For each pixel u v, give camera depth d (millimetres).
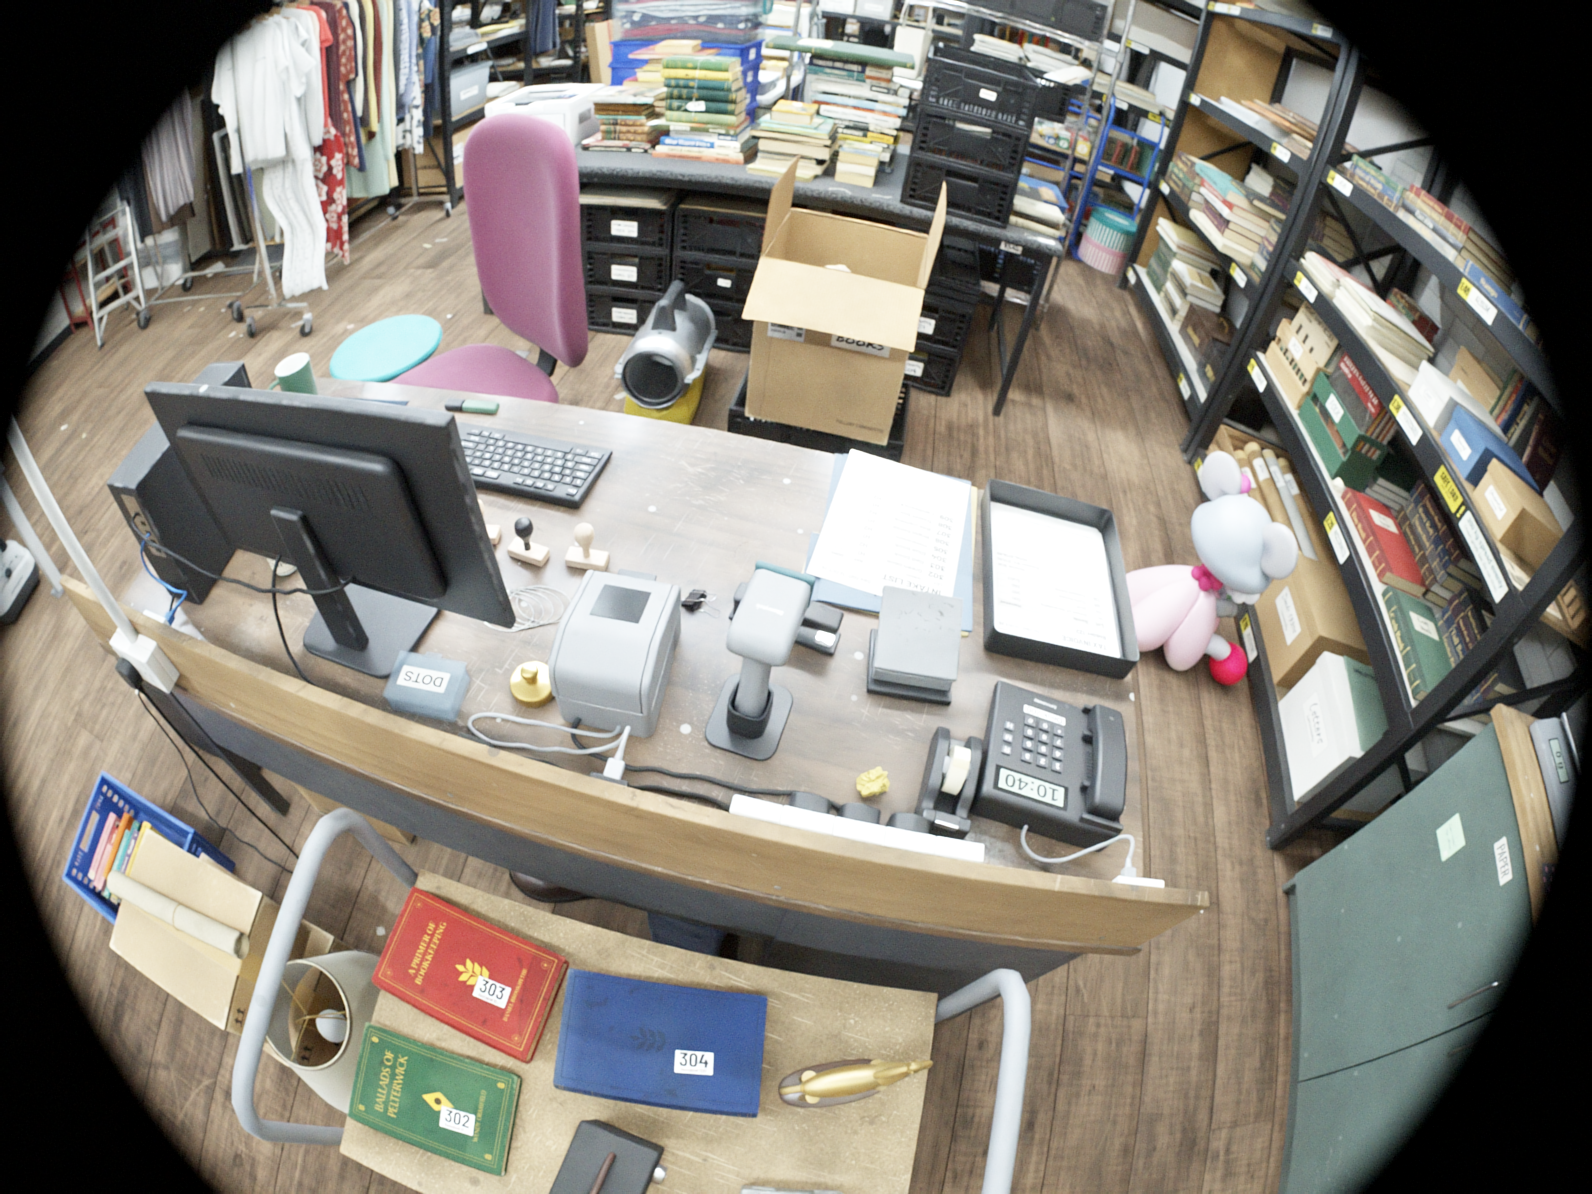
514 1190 581
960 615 957
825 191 2090
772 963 1161
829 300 1707
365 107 2326
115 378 2466
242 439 610
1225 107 2261
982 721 946
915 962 1009
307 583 774
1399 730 1219
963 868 652
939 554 1108
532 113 2143
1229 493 1699
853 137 2222
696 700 918
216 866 1054
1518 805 764
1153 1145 1164
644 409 2224
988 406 2705
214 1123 894
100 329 2614
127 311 2963
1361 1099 909
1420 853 1052
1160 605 1907
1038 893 654
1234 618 2185
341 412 573
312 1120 995
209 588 903
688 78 1982
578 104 2176
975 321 3150
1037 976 1001
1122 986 1417
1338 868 1342
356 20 1886
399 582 755
